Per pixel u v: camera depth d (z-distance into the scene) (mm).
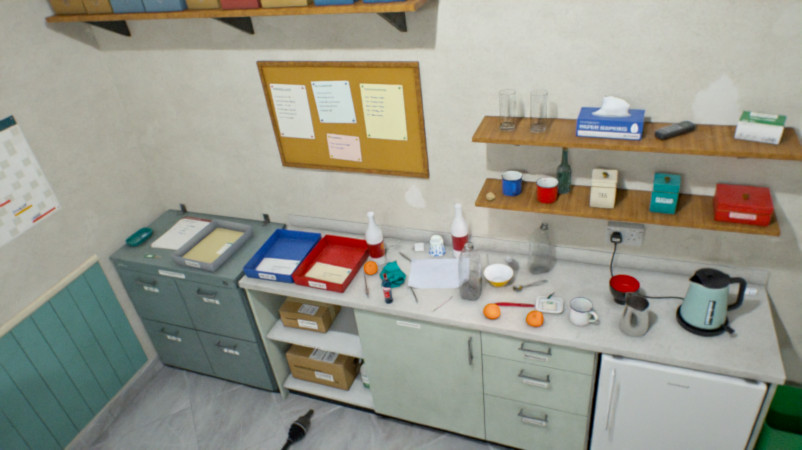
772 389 1988
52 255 2792
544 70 2152
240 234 3066
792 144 1850
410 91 2392
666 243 2370
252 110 2778
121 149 3110
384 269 2660
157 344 3410
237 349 3114
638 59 2010
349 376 3080
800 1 1749
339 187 2852
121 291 3216
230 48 2620
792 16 1777
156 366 3514
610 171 2183
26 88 2581
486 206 2329
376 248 2649
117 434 3163
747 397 2005
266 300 2938
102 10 2437
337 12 2014
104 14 2425
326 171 2825
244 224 3065
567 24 2031
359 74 2435
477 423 2708
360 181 2781
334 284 2547
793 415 2500
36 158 2662
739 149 1863
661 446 2297
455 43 2220
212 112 2881
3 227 2547
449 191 2622
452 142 2472
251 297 2810
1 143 2499
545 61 2132
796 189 2062
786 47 1829
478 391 2573
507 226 2614
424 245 2809
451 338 2441
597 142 2021
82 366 3016
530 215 2535
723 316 2084
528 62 2158
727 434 2134
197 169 3157
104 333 3128
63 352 2900
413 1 1937
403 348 2596
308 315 2897
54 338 2843
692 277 2087
